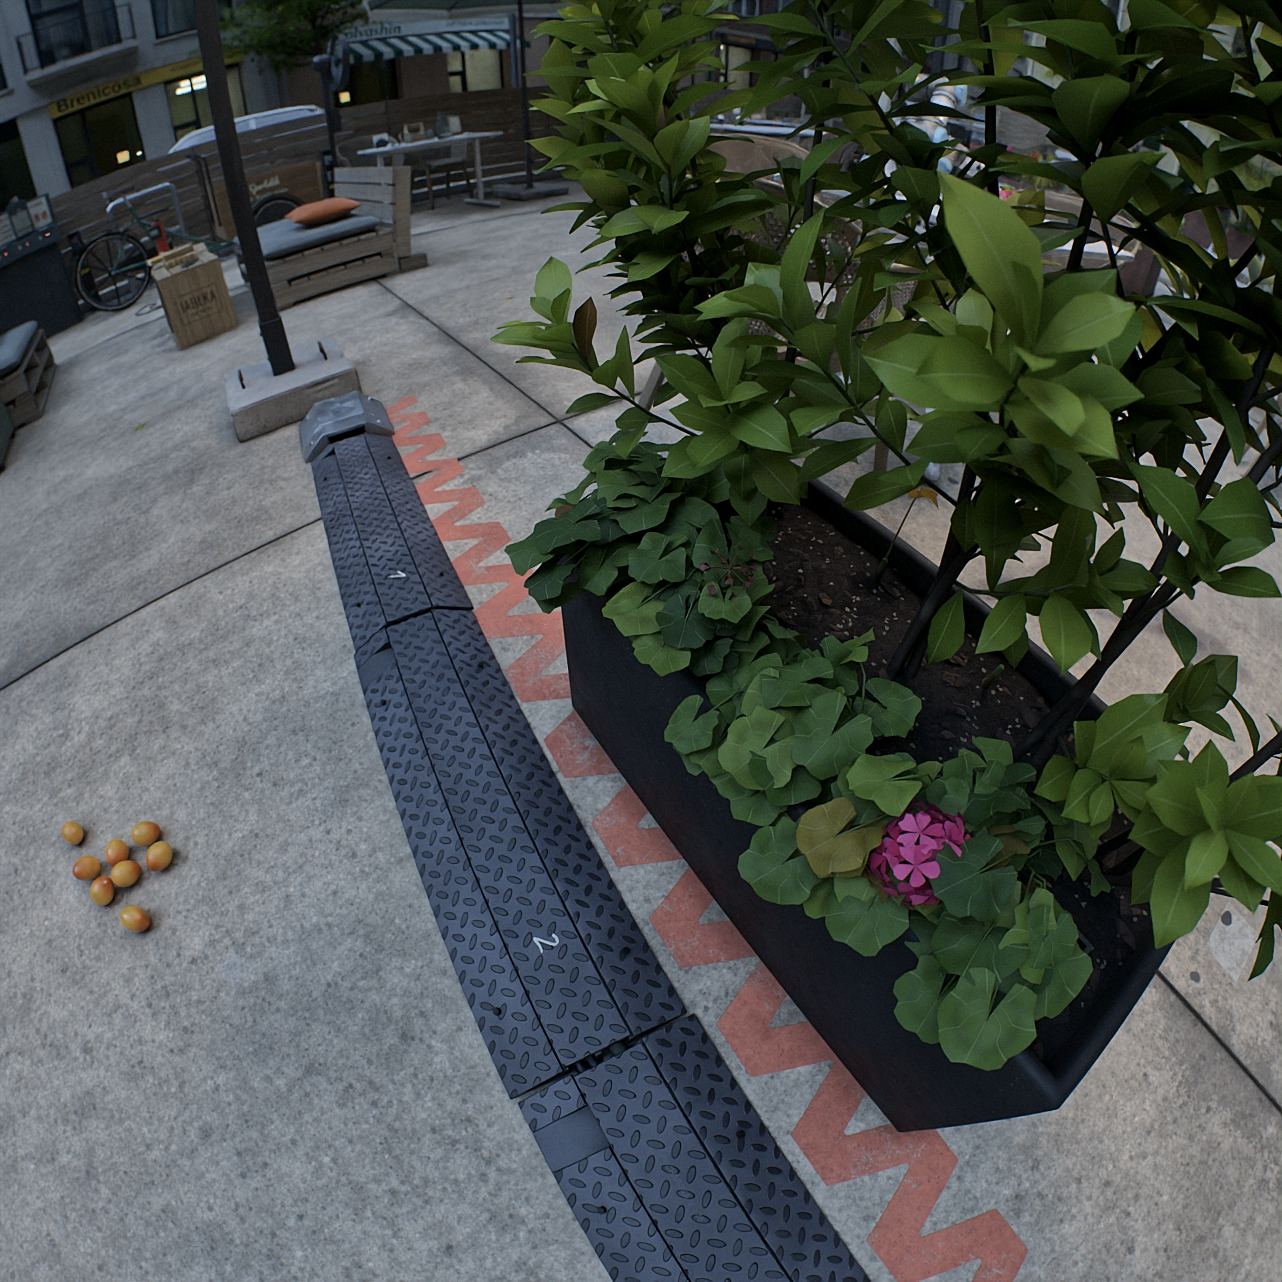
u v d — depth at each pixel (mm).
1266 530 307
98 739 1075
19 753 1032
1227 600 1378
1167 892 304
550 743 1105
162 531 1581
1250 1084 579
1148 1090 624
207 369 2493
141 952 789
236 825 969
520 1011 755
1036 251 255
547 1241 573
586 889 892
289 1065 706
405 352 2400
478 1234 574
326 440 1782
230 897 877
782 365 518
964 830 474
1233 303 299
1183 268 313
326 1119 661
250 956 813
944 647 611
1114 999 433
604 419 1923
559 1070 698
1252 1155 499
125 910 794
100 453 1990
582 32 489
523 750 1069
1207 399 392
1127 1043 683
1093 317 251
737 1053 748
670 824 939
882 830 492
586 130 588
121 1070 651
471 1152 650
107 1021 699
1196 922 282
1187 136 246
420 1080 713
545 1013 749
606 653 878
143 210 3947
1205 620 1320
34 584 1437
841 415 689
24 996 690
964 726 695
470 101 5259
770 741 589
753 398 566
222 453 1883
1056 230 350
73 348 3260
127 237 3492
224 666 1223
